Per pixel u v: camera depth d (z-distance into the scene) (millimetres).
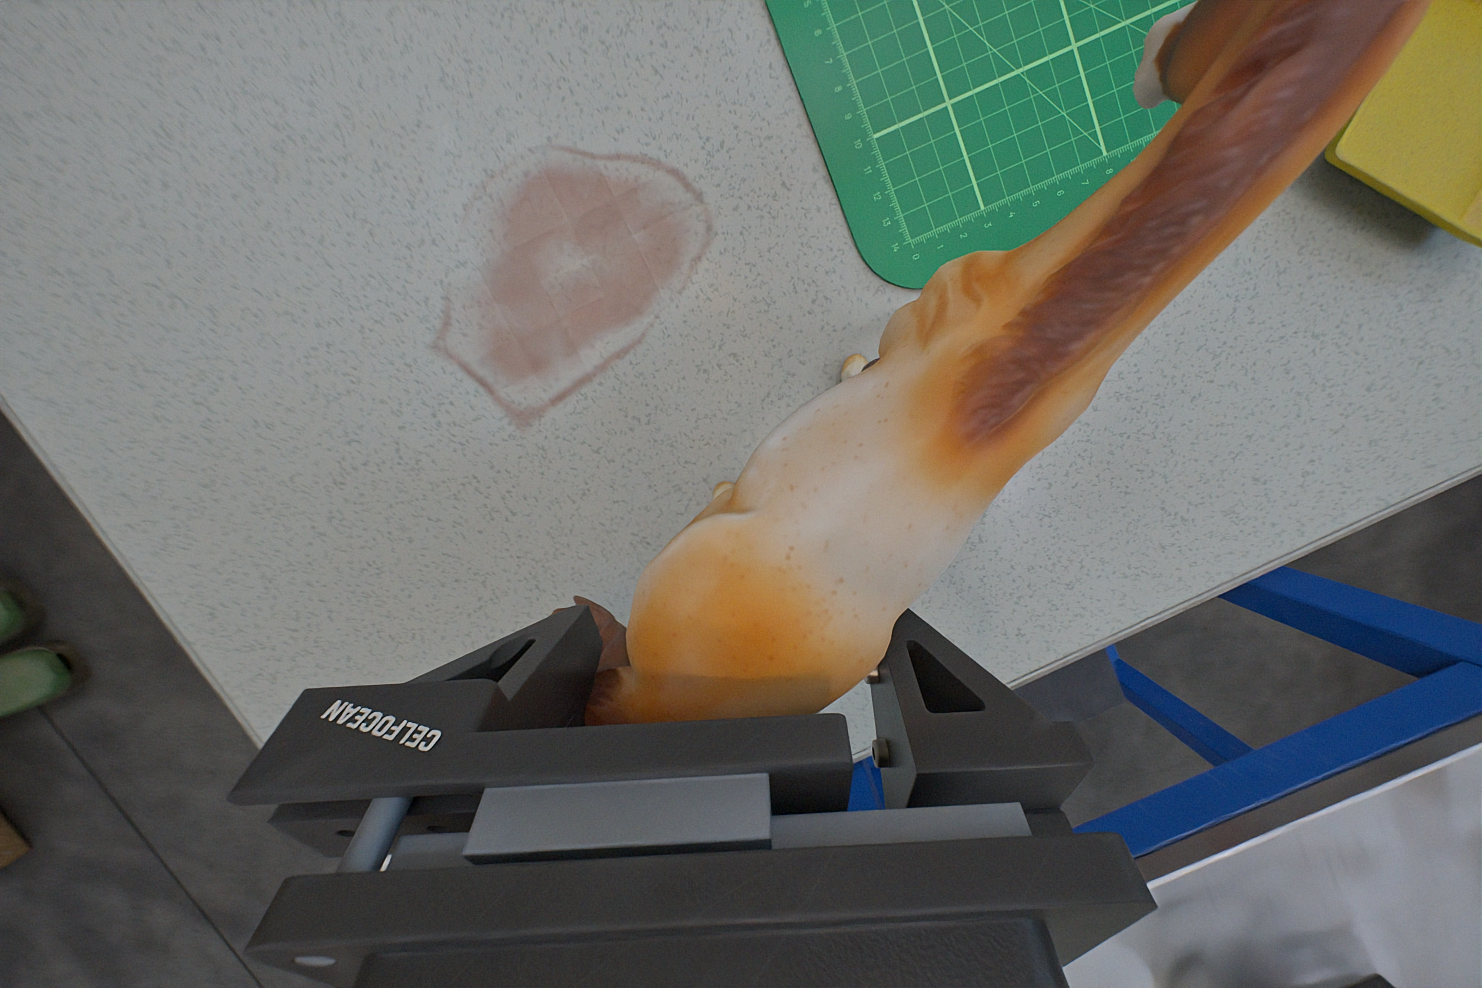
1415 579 1034
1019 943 58
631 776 72
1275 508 226
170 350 203
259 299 201
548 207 197
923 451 94
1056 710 707
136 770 1033
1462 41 189
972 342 89
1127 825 313
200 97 189
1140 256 71
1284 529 228
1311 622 406
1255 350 214
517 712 91
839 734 74
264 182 194
